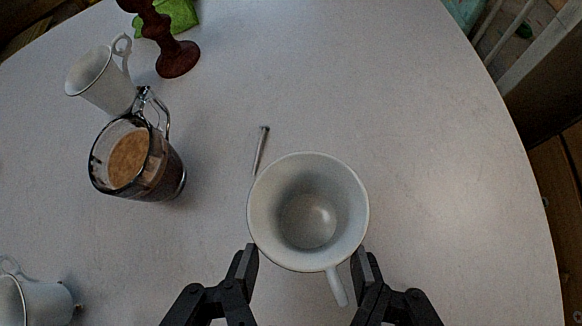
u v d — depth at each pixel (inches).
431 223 9.10
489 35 18.45
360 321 3.58
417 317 3.69
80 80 9.95
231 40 13.27
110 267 9.57
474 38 18.28
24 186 11.68
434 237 8.91
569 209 15.92
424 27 12.59
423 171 9.83
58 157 12.00
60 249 10.04
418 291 4.22
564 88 15.38
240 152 10.83
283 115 11.24
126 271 9.47
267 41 12.95
